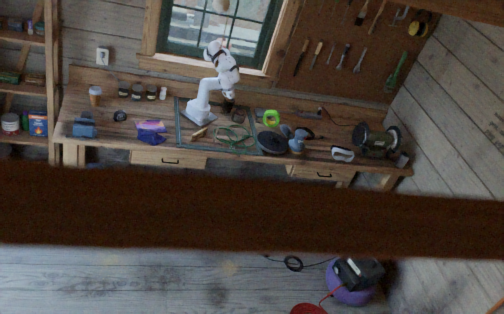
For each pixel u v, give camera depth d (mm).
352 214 502
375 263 2980
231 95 2570
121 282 2830
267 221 485
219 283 3017
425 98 3090
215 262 3143
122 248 474
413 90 3226
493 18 1723
